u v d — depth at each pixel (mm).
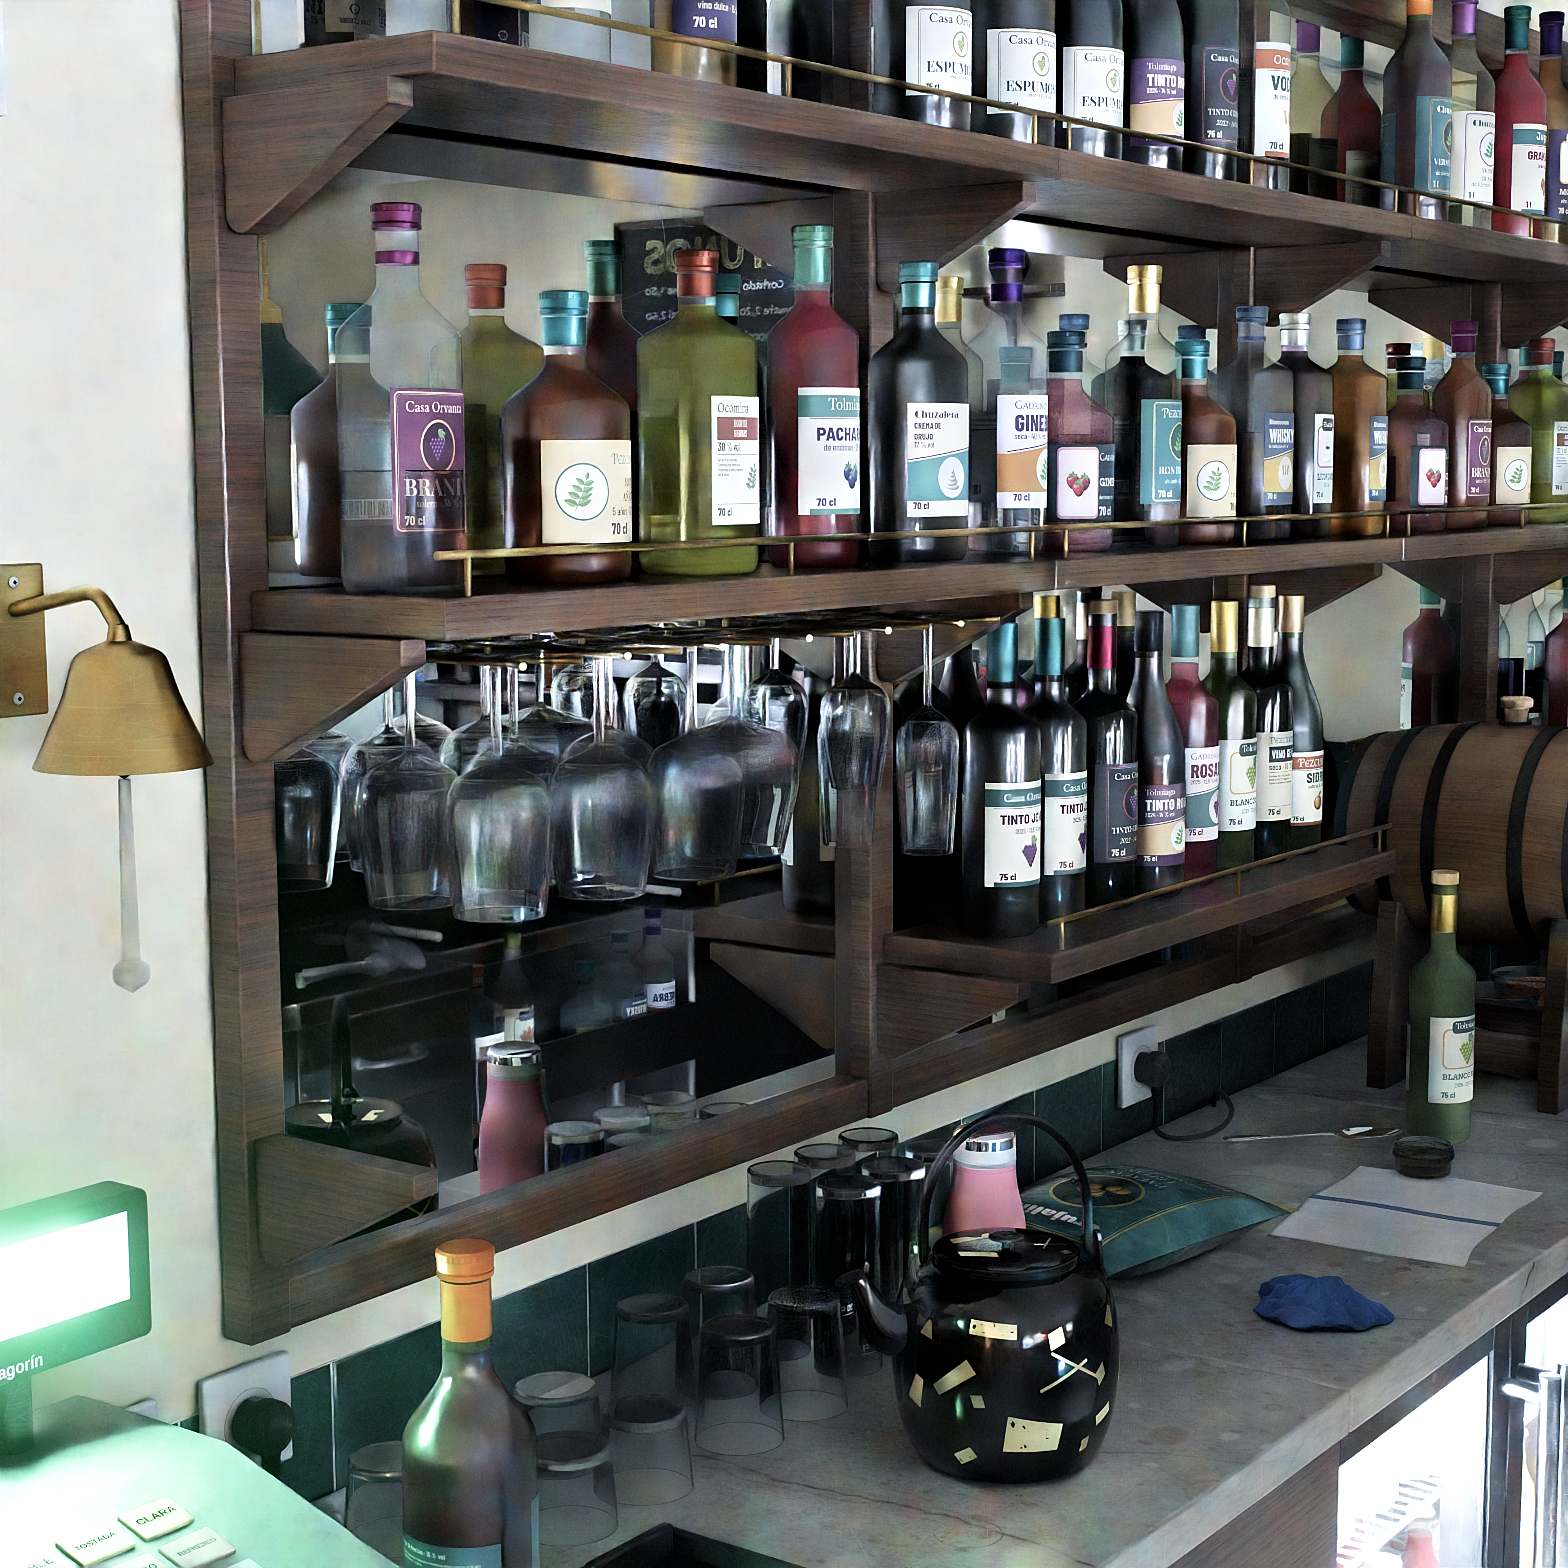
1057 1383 1940
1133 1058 2950
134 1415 1593
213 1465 1523
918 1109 2613
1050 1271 1964
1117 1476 1984
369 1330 1993
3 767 1680
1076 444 2474
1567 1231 2609
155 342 1756
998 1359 1933
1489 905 3125
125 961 1625
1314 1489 2138
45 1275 1518
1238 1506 2001
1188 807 2721
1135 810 2599
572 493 1871
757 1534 1880
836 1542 1865
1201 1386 2176
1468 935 3196
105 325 1721
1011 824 2431
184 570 1791
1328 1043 3421
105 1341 1559
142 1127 1796
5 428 1663
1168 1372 2210
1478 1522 2557
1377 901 3241
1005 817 2429
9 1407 1525
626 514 1904
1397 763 3205
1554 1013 3071
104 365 1723
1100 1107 2920
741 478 2023
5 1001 1694
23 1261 1504
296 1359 1932
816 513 2134
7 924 1691
